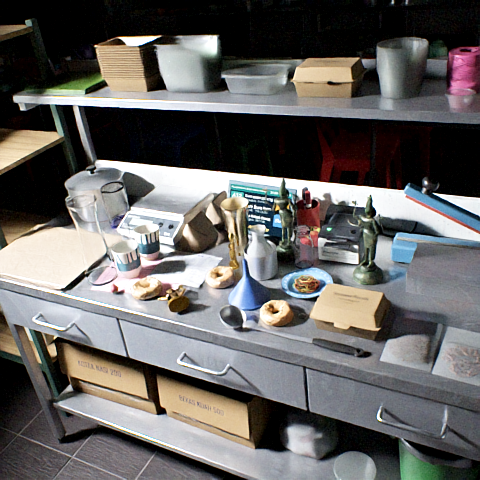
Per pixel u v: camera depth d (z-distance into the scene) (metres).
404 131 3.607
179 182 2.061
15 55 6.560
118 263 1.651
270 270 1.590
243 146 3.636
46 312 1.770
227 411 1.811
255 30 5.569
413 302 1.439
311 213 1.764
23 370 2.691
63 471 2.158
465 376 1.205
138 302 1.583
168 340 1.550
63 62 2.023
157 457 2.161
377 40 5.700
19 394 2.550
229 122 5.455
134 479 2.088
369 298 1.350
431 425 1.259
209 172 1.984
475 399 1.156
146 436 1.968
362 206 1.761
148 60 1.670
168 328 1.510
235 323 1.449
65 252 1.852
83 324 1.707
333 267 1.617
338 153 3.376
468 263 1.451
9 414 2.450
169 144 3.856
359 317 1.312
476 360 1.222
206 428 1.944
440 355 1.267
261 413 1.846
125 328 1.616
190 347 1.521
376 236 1.448
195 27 6.257
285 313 1.418
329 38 5.860
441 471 1.488
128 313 1.559
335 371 1.301
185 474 2.081
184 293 1.594
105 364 2.001
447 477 1.498
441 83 1.436
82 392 2.190
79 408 2.121
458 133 4.546
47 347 2.337
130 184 2.182
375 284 1.524
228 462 1.835
